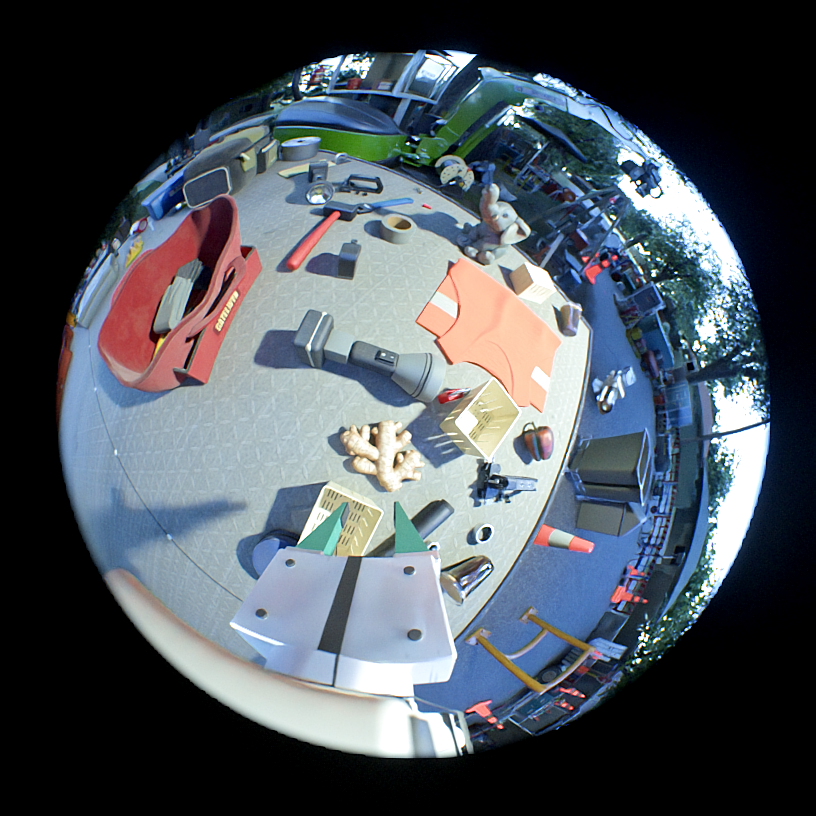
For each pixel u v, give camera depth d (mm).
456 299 538
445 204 645
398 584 85
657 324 2879
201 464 295
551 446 473
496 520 470
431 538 417
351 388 422
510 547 471
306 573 86
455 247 592
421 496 427
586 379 675
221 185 275
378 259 494
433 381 381
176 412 287
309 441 381
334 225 475
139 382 157
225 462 317
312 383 400
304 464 370
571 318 637
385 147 908
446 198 652
